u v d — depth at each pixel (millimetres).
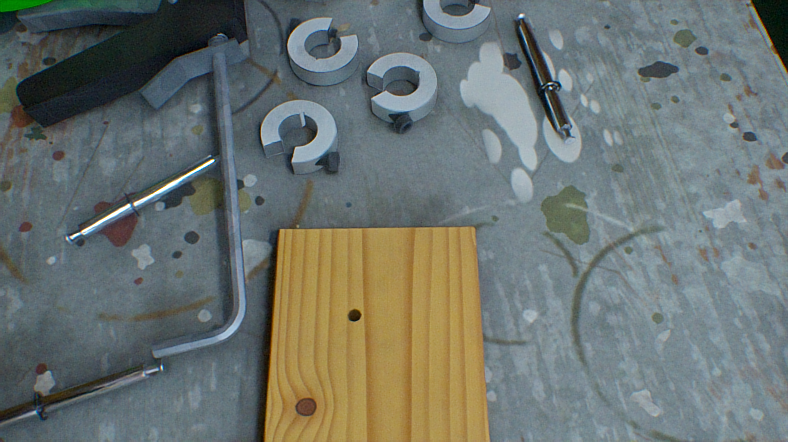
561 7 451
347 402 321
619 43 439
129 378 340
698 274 372
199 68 400
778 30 1397
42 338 356
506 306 364
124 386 341
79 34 441
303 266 350
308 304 342
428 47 437
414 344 333
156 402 342
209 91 422
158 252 377
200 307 364
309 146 391
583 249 378
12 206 389
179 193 392
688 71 430
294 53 418
